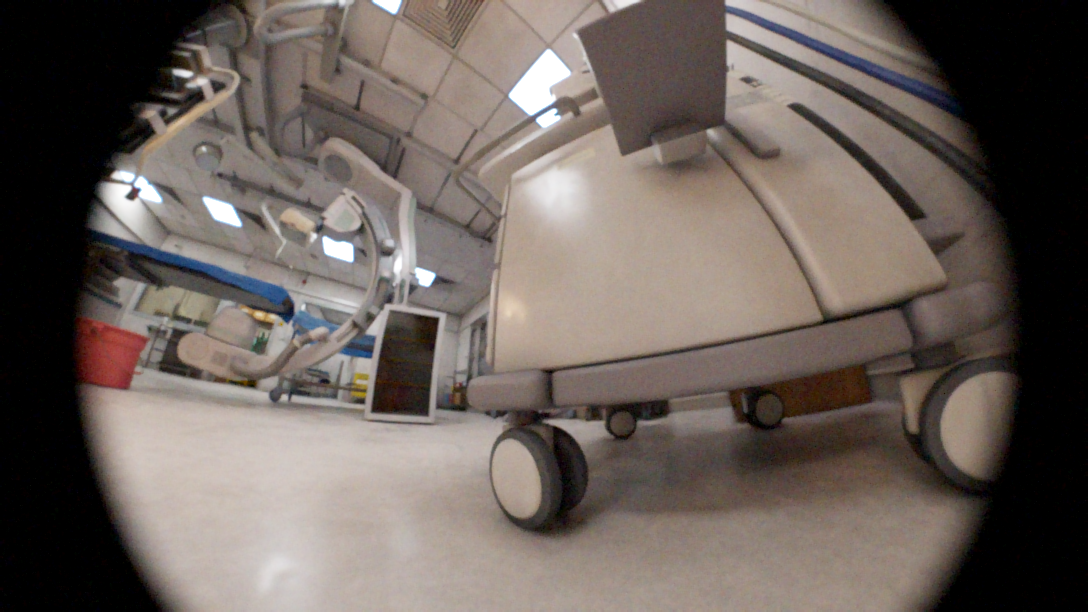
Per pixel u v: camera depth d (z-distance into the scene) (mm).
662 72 142
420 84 1170
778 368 125
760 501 158
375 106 1229
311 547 91
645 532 167
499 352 304
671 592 86
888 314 75
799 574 56
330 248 2922
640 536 162
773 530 108
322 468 261
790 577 58
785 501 138
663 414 1580
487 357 318
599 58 138
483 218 2940
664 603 78
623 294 233
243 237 1968
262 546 64
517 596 98
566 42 984
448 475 363
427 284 4529
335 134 1221
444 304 5537
